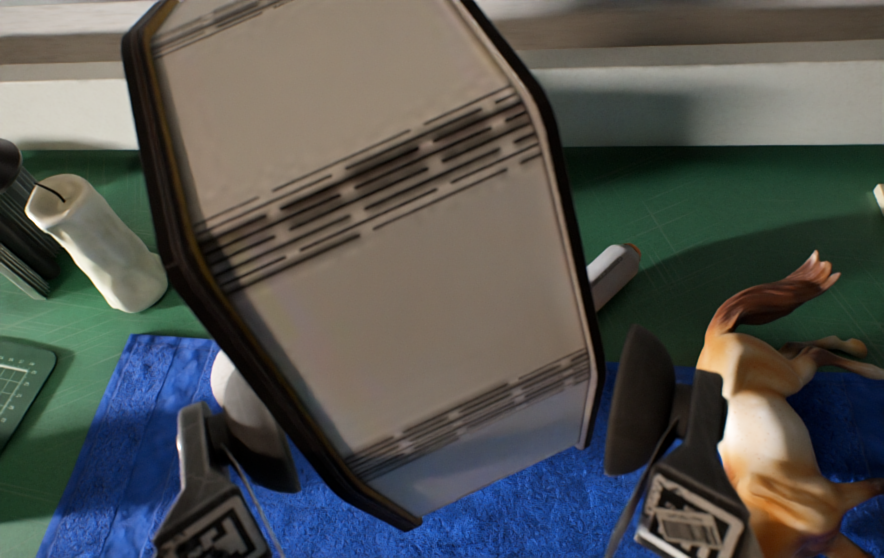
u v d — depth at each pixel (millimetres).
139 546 380
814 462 329
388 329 136
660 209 489
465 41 130
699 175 504
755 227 470
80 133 550
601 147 533
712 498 115
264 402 133
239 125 131
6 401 450
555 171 122
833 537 324
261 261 118
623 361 138
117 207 553
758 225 471
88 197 406
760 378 348
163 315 481
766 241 462
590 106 470
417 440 159
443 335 141
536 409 175
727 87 444
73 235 410
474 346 146
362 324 133
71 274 514
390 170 119
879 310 421
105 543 383
